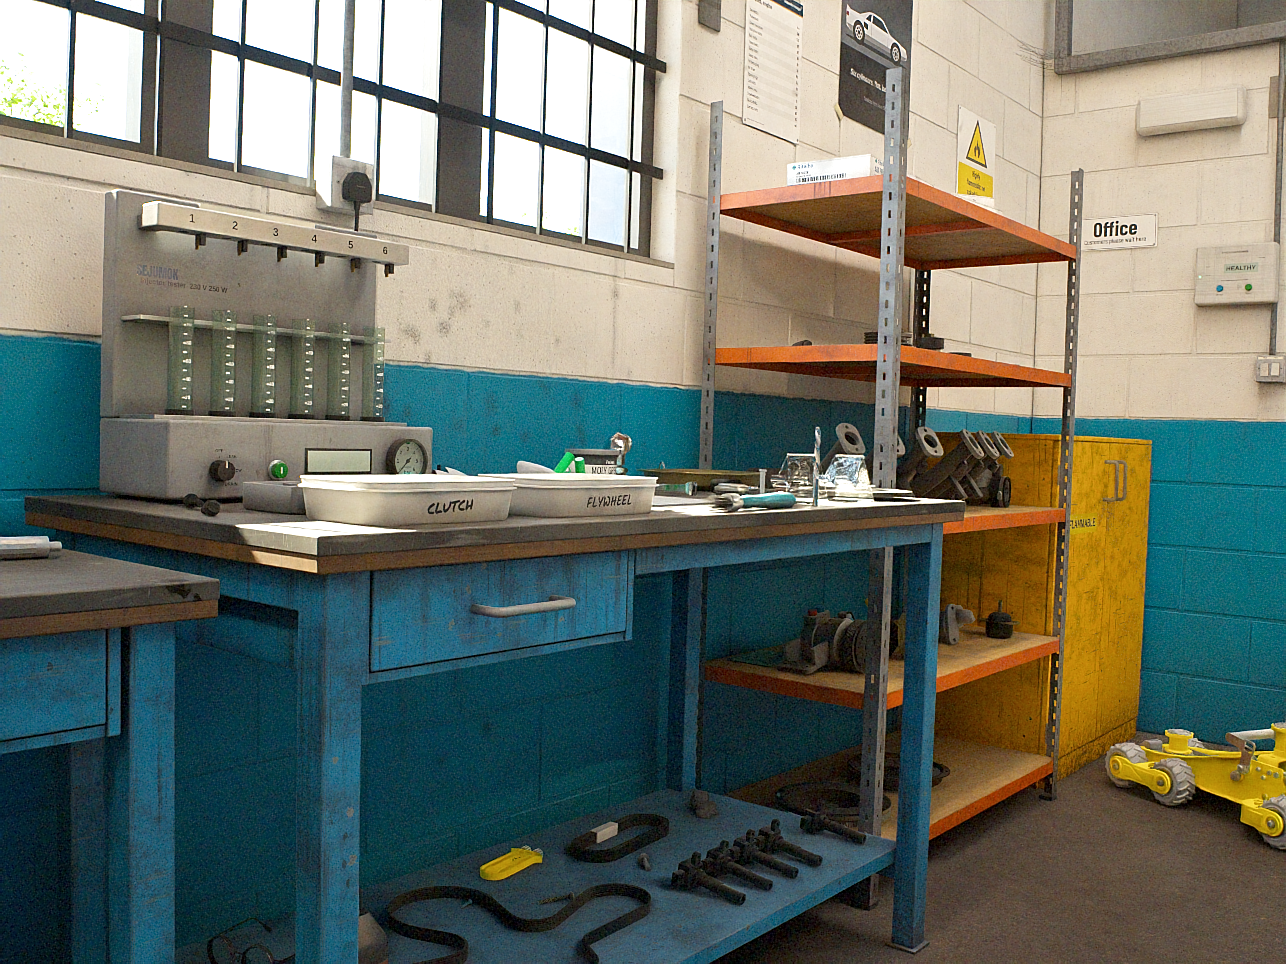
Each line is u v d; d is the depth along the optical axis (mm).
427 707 2242
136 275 1644
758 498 1830
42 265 1651
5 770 1643
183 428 1547
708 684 2939
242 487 1619
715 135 2802
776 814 2550
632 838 2308
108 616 1113
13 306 1623
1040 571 3460
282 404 1838
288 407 1847
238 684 1928
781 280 3104
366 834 2144
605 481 1585
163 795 1195
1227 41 3944
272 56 1961
